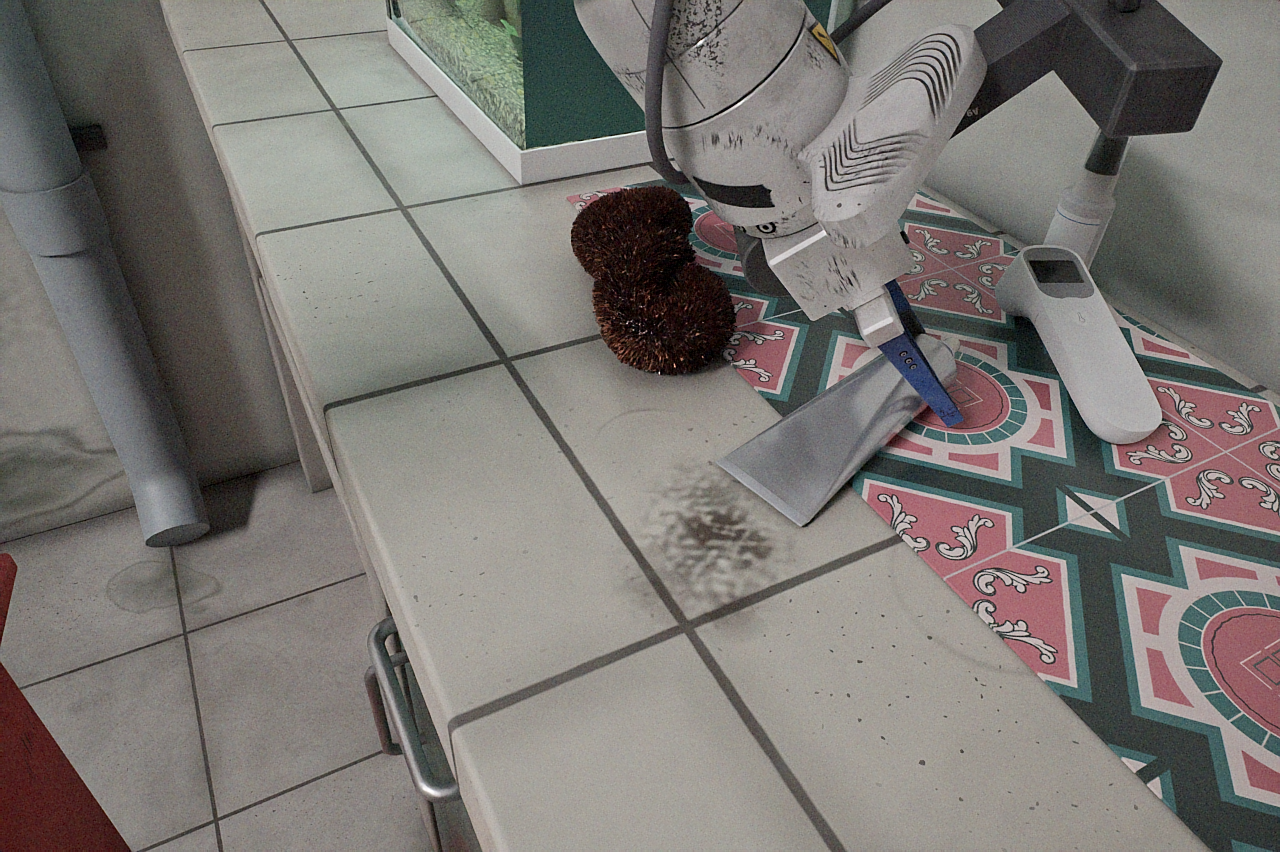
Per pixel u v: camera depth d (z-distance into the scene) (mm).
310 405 1014
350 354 491
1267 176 491
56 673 1205
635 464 432
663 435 450
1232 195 510
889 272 363
